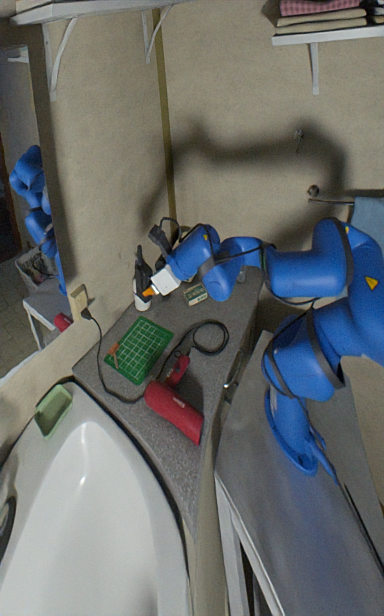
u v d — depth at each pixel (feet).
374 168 2.521
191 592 1.597
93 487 1.878
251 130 3.594
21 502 1.685
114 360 2.630
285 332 1.804
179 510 1.596
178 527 1.621
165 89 4.405
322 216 2.978
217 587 2.073
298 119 3.169
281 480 1.684
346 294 2.527
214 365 2.353
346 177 2.767
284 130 3.296
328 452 1.762
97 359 2.489
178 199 4.488
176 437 1.798
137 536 1.631
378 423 2.627
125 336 2.955
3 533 1.612
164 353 2.650
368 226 2.367
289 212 3.288
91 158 3.098
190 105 4.186
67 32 2.437
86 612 1.620
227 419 1.969
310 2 2.302
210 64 3.912
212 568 2.013
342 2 2.107
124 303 3.379
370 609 1.477
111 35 3.468
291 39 2.403
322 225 1.595
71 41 2.963
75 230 2.840
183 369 2.291
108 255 3.209
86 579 1.672
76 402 2.193
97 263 3.054
